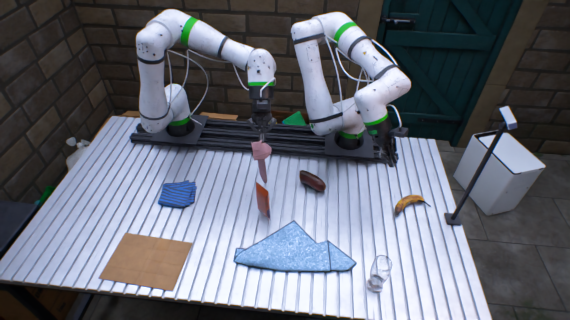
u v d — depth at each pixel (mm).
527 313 2124
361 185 1708
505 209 2641
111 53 2936
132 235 1484
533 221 2620
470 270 1385
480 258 2391
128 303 2145
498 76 2705
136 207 1597
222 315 2097
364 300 1306
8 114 2190
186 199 1611
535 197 2792
